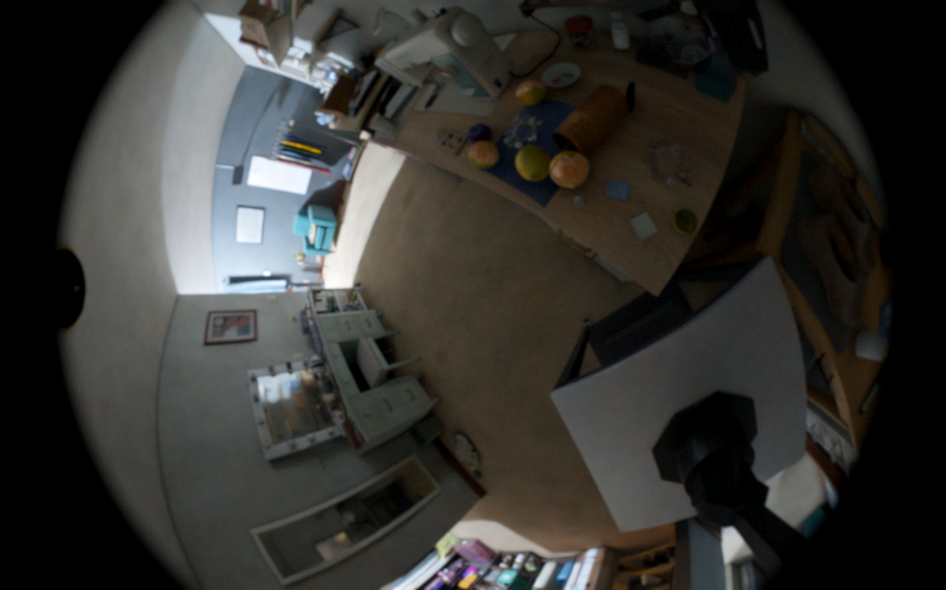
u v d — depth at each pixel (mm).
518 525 1121
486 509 1338
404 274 1886
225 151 1237
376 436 1093
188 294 891
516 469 1182
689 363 197
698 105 158
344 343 1570
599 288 937
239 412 763
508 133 414
